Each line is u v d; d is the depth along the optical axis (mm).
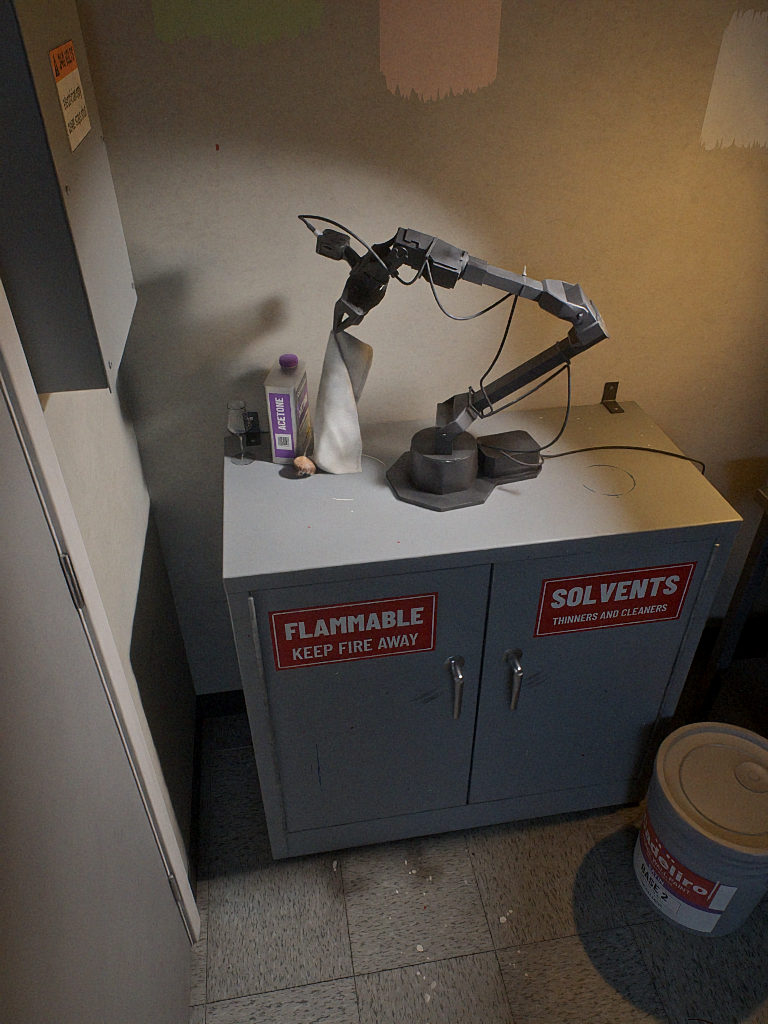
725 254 1541
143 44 1169
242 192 1318
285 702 1435
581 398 1688
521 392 1653
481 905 1688
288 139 1281
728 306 1613
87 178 925
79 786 954
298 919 1665
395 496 1409
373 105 1272
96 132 1011
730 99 1363
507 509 1374
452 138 1323
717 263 1549
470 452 1377
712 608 2193
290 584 1260
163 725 1540
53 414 1000
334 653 1377
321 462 1450
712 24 1286
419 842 1808
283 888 1721
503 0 1215
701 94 1350
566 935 1636
